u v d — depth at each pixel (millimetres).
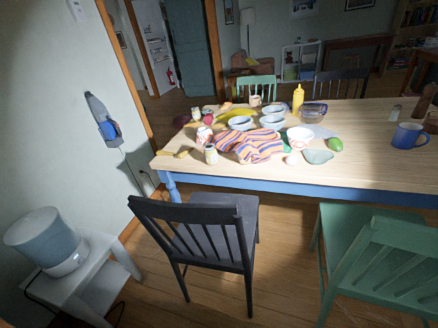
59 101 1043
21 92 892
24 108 905
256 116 1347
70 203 1130
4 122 844
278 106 1272
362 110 1181
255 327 994
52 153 1027
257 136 972
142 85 6335
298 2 3998
